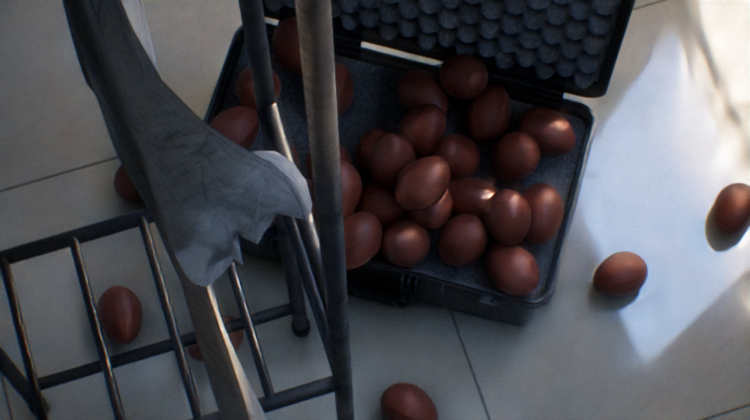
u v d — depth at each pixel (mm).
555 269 1959
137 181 1437
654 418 2043
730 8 2265
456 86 1990
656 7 2266
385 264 1964
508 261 1927
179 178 629
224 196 641
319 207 1060
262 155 657
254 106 2018
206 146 608
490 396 2055
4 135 2197
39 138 2195
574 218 2146
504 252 1936
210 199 643
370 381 2063
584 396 2054
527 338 2084
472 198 1959
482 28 1972
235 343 2038
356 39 2078
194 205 647
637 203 2154
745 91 2216
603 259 2124
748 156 2179
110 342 2085
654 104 2209
